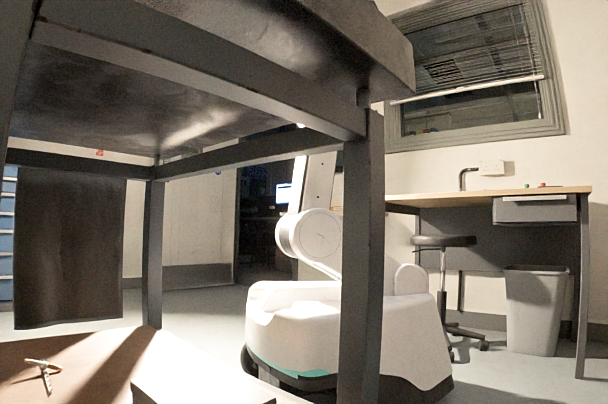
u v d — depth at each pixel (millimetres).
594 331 1375
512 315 1378
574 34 1499
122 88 514
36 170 830
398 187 2229
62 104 560
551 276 1264
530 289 1325
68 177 905
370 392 481
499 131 1790
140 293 2608
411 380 816
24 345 654
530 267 1561
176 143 898
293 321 755
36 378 515
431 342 920
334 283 1220
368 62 438
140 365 657
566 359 1204
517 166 1724
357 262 495
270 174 5814
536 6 1618
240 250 7282
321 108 417
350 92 545
